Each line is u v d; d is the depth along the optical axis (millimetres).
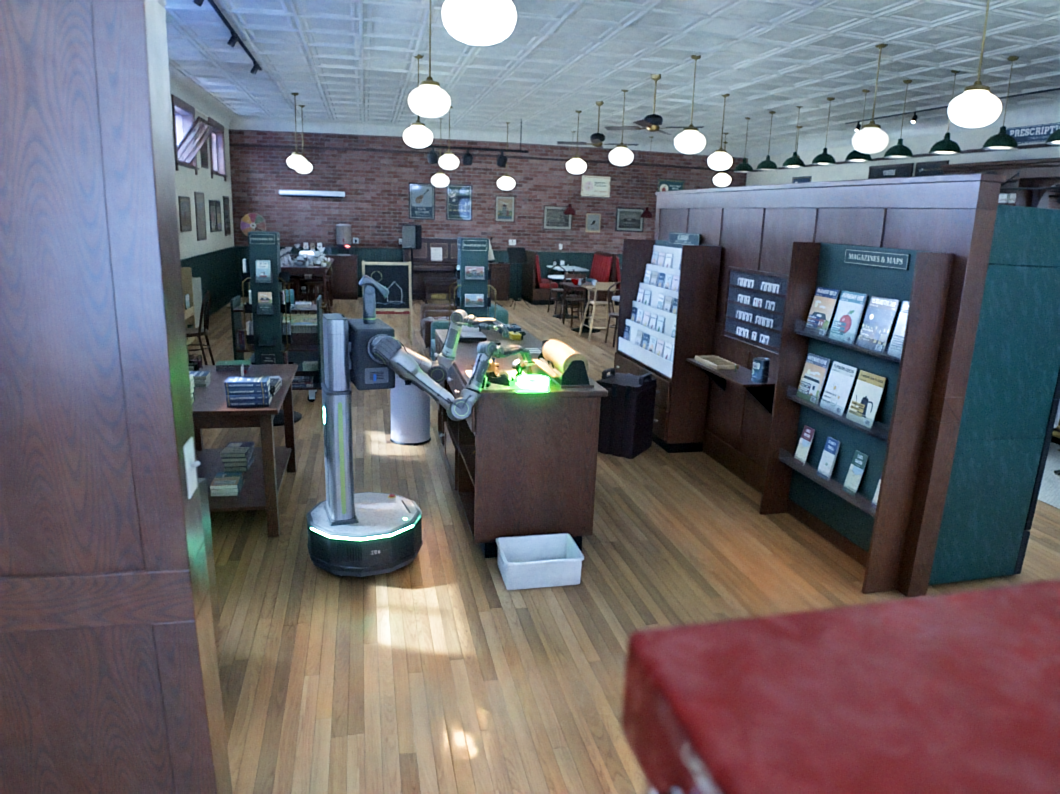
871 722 454
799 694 482
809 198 4250
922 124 11092
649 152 15959
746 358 5033
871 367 3735
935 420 3324
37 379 1316
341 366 3385
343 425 3442
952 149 7656
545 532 3836
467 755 2393
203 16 6610
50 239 1263
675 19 6367
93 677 1484
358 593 3407
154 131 1264
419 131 8281
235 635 3018
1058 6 5239
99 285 1301
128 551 1435
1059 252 3279
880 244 3663
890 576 3564
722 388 5329
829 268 4060
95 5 1177
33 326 1292
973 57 7007
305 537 3972
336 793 2202
